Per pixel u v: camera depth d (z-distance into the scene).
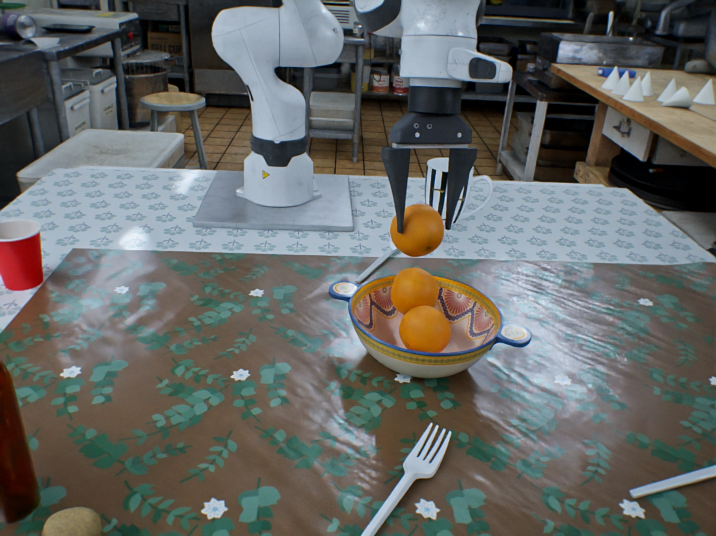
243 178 1.451
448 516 0.618
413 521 0.611
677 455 0.714
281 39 1.165
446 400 0.780
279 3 5.720
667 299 1.053
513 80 3.925
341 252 1.151
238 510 0.611
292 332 0.900
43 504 0.605
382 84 5.664
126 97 3.587
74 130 2.838
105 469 0.649
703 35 4.820
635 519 0.628
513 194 1.490
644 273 1.138
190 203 1.327
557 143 3.529
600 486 0.665
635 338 0.936
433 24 0.683
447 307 0.916
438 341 0.808
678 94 2.357
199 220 1.217
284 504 0.621
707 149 1.843
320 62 1.216
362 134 5.038
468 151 0.772
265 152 1.262
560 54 3.286
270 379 0.799
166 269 1.052
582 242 1.253
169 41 5.658
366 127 5.246
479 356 0.777
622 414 0.774
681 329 0.967
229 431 0.710
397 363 0.770
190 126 4.972
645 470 0.690
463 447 0.707
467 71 0.691
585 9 5.341
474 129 5.397
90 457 0.663
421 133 0.732
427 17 0.686
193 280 1.023
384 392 0.788
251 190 1.317
